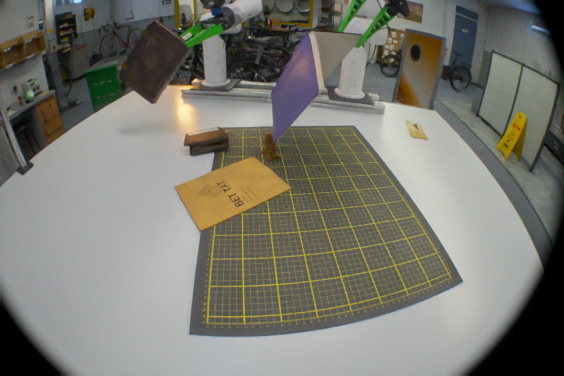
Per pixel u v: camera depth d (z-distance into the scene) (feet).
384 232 1.301
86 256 1.063
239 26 2.914
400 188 1.649
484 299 0.742
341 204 1.530
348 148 2.150
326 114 2.843
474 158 2.008
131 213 1.412
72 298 0.804
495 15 13.275
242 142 2.219
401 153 2.098
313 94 1.131
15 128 3.788
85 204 1.427
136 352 0.666
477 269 0.935
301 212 1.474
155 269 1.081
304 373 0.655
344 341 0.772
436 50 5.742
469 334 0.601
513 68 6.675
